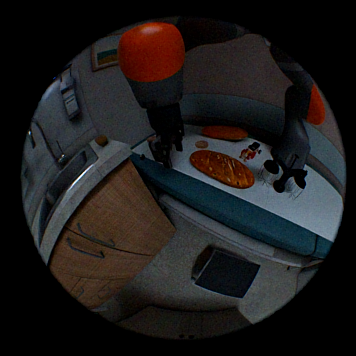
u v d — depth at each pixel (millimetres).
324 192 167
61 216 105
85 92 248
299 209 205
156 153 223
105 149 245
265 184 319
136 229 391
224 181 329
